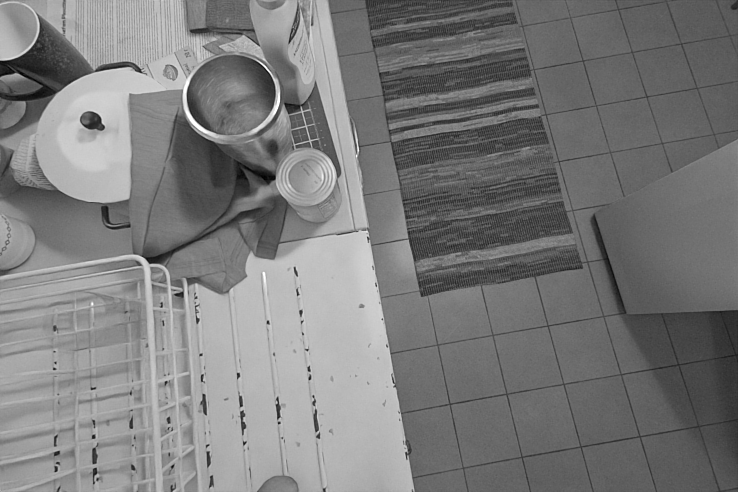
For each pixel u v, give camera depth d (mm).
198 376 552
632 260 1299
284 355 557
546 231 1486
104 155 487
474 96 1591
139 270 579
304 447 534
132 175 483
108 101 501
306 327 564
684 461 1344
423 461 1340
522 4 1675
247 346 559
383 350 558
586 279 1457
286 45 505
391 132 1562
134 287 575
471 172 1531
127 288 574
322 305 570
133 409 543
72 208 597
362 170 1536
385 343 560
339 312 568
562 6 1673
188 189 537
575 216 1502
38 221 593
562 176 1532
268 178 604
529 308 1437
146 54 645
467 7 1667
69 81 579
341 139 619
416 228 1488
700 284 1060
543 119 1577
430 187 1519
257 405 544
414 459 1341
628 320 1430
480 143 1553
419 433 1356
